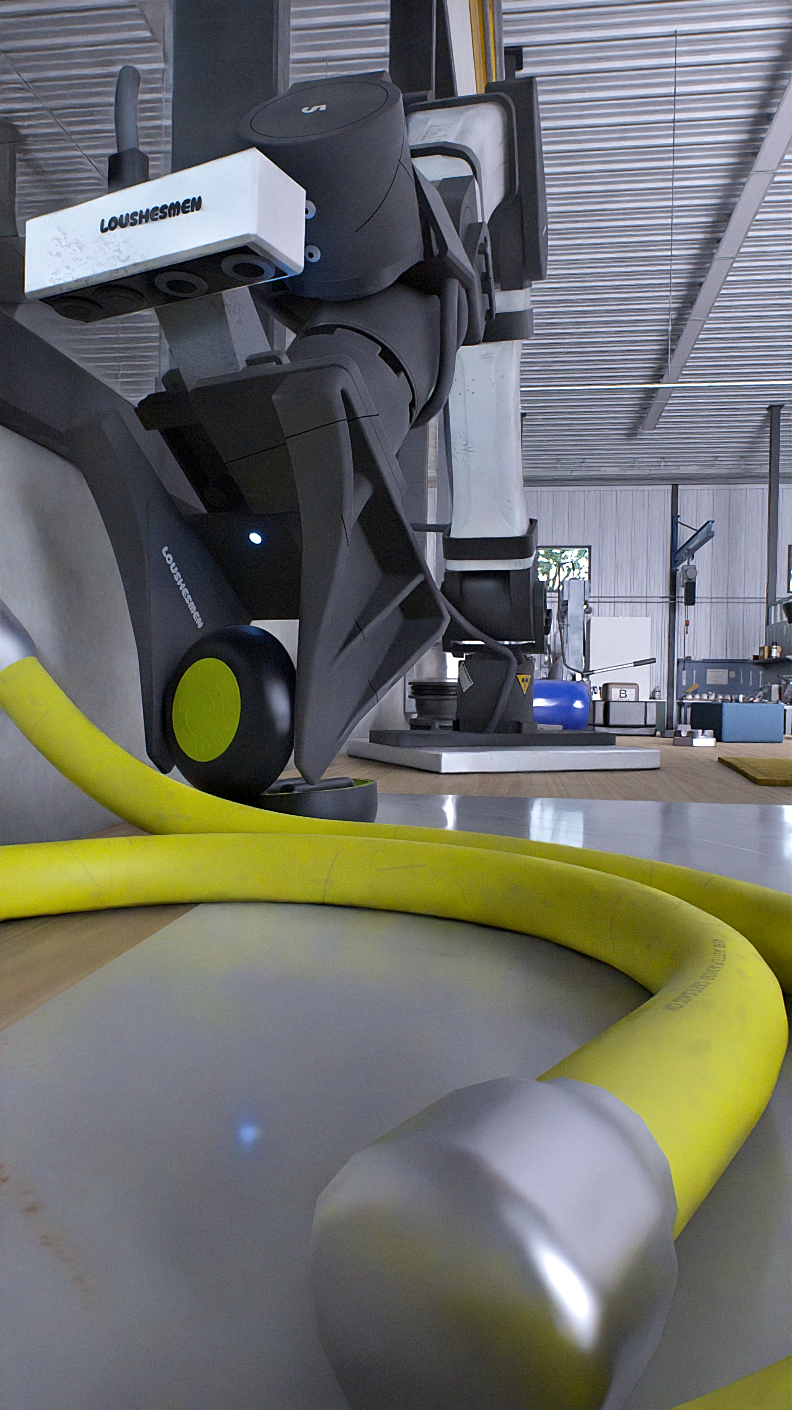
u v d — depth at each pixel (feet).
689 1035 0.332
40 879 0.744
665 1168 0.264
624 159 20.772
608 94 18.501
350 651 1.023
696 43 17.080
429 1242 0.210
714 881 0.654
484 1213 0.205
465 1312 0.205
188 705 1.043
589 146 20.256
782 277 26.384
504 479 2.280
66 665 1.292
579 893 0.652
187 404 1.045
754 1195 0.352
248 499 1.095
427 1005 0.560
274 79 2.332
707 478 50.941
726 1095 0.315
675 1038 0.325
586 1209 0.214
